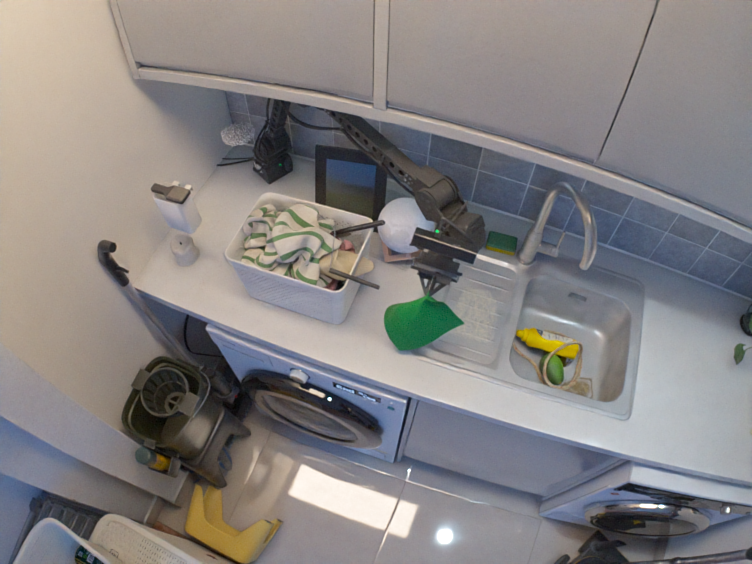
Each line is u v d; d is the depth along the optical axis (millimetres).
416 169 1031
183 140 1394
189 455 1567
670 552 1560
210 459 1688
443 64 778
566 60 683
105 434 1224
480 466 1640
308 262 1180
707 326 1298
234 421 1825
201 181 1570
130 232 1290
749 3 457
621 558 1636
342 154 1316
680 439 1106
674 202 809
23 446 973
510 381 1216
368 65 832
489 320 1320
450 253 934
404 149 1465
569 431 1138
